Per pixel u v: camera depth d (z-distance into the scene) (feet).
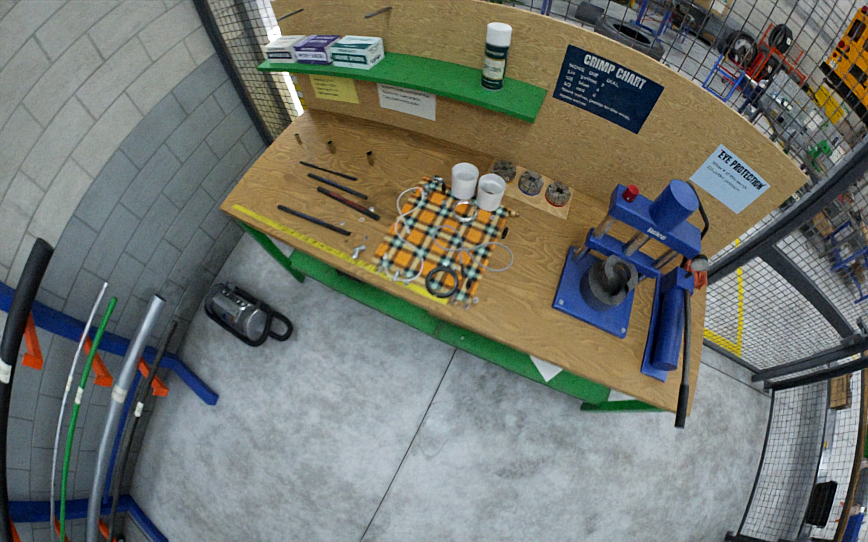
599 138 2.825
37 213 1.648
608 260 2.647
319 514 4.476
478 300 2.976
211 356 5.573
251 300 5.468
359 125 4.117
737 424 4.757
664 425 4.985
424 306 3.111
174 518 3.988
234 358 5.581
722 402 5.026
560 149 3.236
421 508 4.599
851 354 2.028
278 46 2.734
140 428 4.578
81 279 2.787
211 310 5.224
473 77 2.671
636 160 2.791
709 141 2.042
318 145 3.980
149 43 2.309
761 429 4.579
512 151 3.625
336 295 6.121
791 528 2.877
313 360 5.620
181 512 4.092
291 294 6.127
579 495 4.588
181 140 3.974
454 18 2.281
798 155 4.862
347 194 3.621
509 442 5.058
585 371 2.823
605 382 2.772
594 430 5.068
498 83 2.490
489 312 3.065
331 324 5.894
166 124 3.499
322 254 3.314
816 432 4.046
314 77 3.662
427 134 3.994
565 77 2.398
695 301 3.080
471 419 5.233
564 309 2.987
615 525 4.251
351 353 5.684
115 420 3.236
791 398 4.734
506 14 2.054
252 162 6.009
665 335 2.662
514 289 3.155
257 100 4.749
